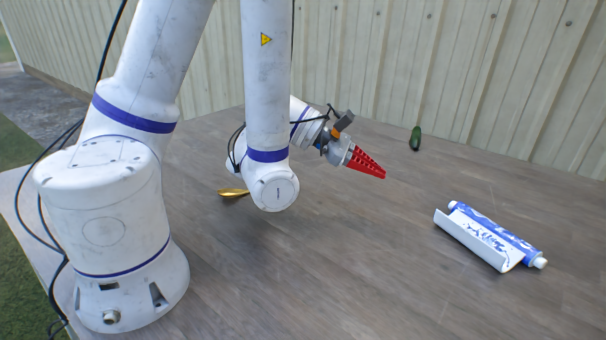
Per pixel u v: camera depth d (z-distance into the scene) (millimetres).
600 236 794
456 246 746
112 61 3275
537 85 1161
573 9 1033
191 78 2512
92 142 532
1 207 831
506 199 927
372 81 1542
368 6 1438
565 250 745
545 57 1118
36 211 820
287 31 519
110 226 462
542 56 1120
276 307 588
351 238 760
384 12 1385
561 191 974
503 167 1103
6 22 5192
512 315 588
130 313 530
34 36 4593
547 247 753
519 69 1176
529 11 1098
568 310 602
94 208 441
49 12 3889
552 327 570
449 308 597
